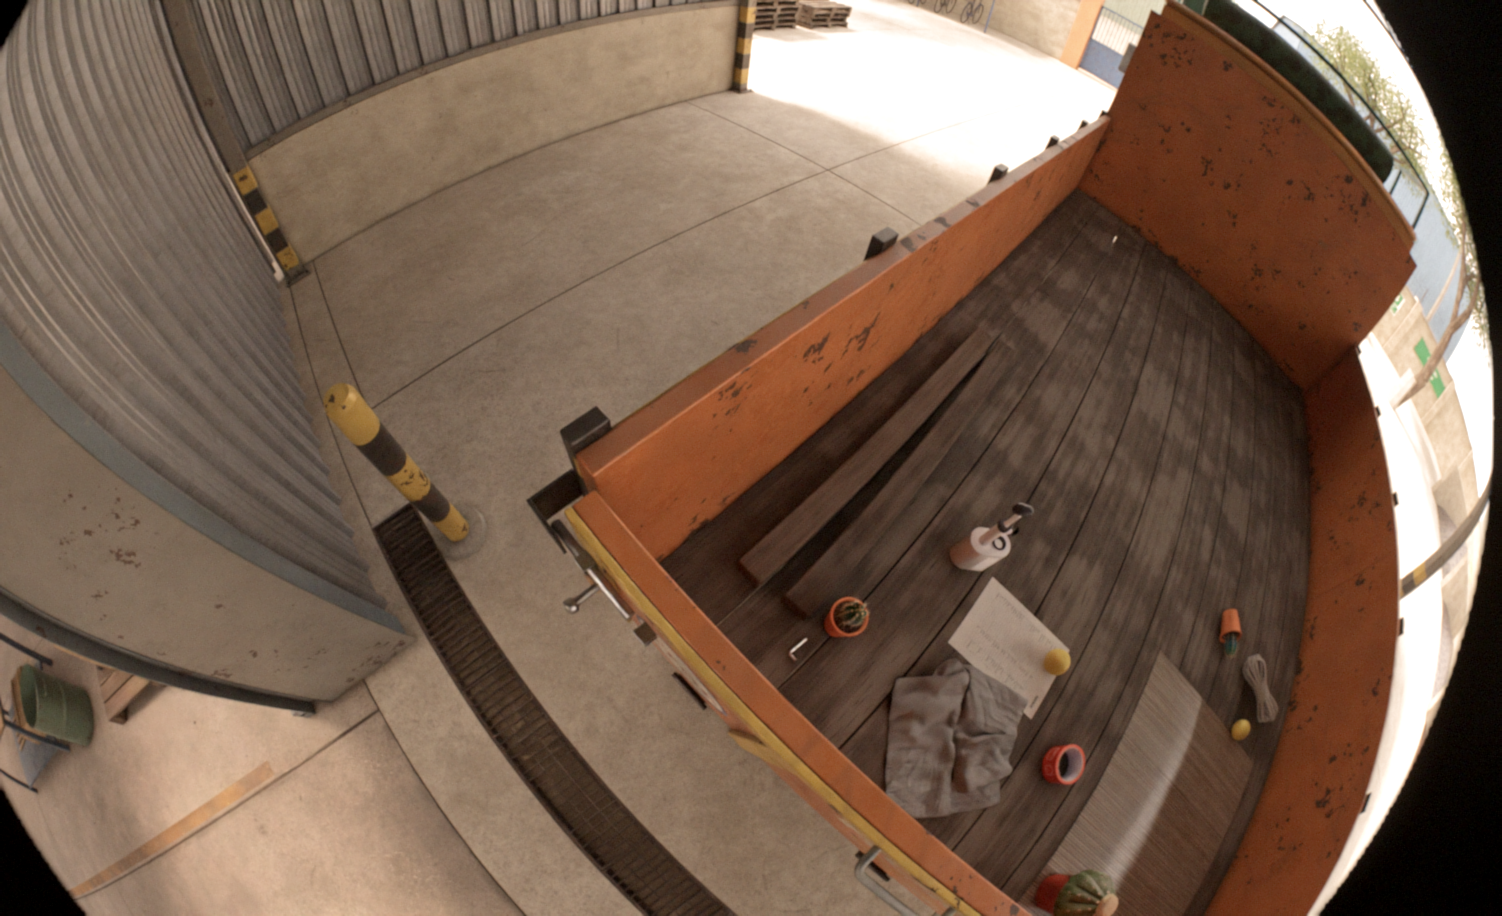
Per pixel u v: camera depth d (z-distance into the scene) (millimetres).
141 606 642
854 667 937
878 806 404
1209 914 372
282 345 2258
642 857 1351
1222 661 860
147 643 684
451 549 1931
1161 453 1272
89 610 503
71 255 479
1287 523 1109
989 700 867
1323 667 637
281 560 1055
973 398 1281
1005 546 982
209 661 898
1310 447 1324
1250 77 1065
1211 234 1748
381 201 3181
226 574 838
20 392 271
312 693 1389
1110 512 1147
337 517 1745
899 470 1146
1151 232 2073
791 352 766
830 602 1016
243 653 1002
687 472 800
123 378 646
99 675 1116
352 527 1862
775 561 1014
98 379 551
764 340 717
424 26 2484
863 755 832
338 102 2412
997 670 922
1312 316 1350
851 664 940
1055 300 1651
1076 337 1542
